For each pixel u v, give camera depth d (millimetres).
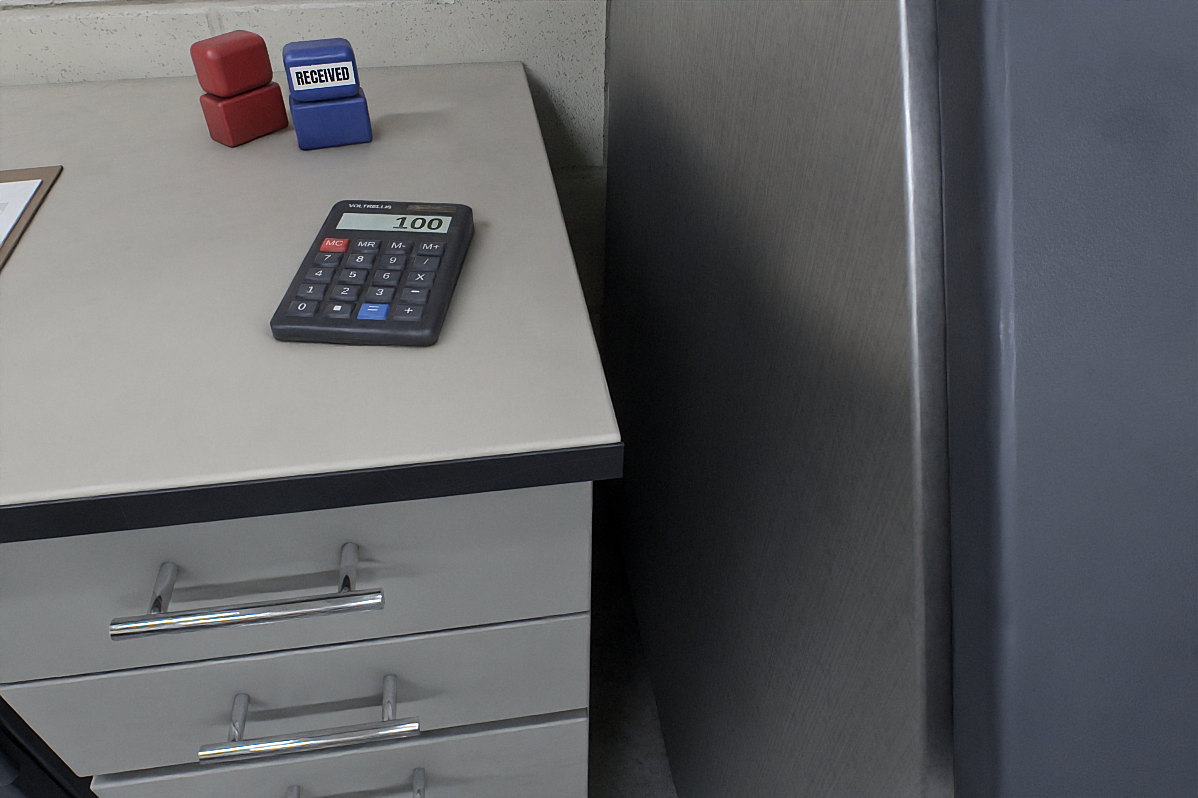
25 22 764
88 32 779
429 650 542
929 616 310
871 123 309
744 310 484
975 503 278
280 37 812
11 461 398
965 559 287
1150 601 279
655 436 792
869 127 311
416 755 637
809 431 401
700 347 592
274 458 403
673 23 580
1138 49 255
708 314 563
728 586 577
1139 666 282
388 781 659
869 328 327
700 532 645
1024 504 268
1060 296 261
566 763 690
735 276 495
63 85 784
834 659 395
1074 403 266
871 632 351
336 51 632
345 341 472
